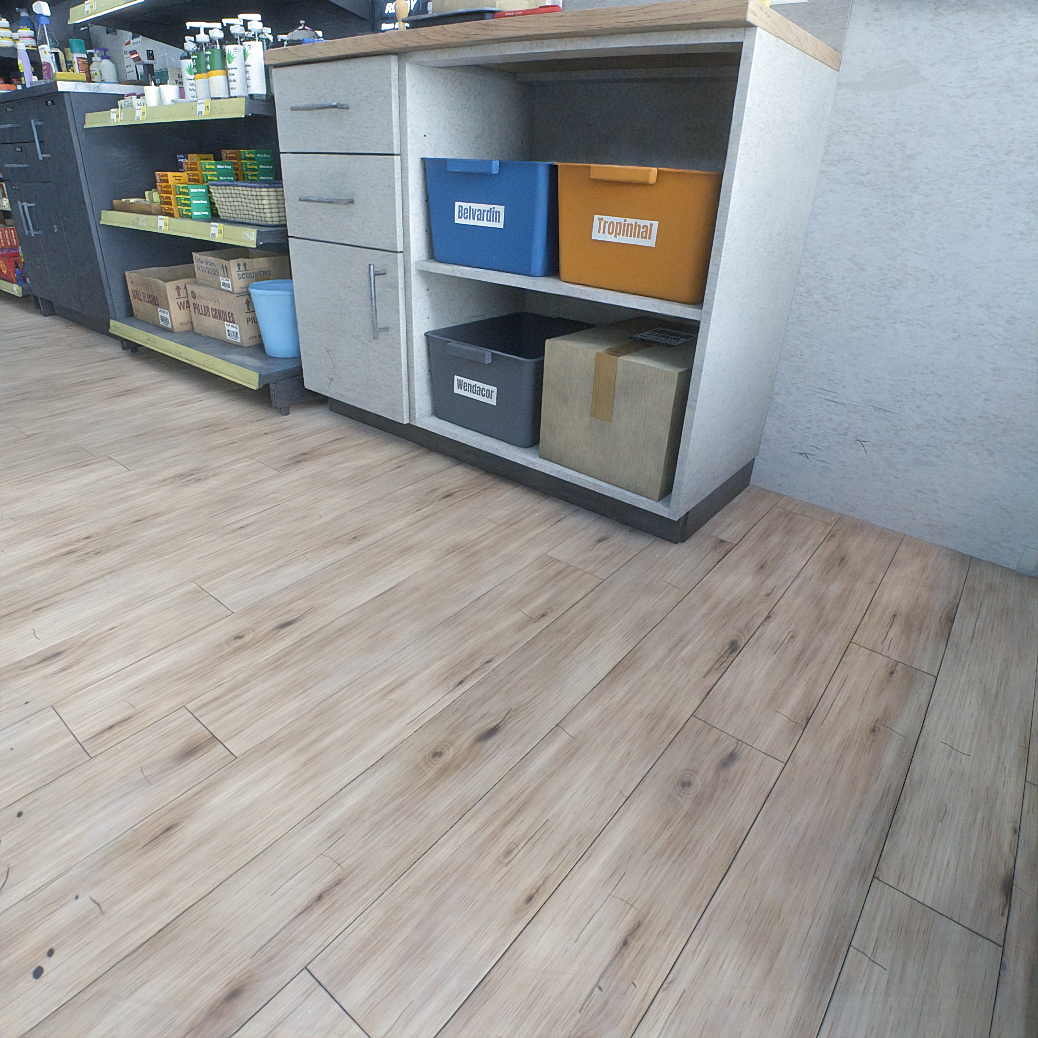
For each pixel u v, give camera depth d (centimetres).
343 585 114.8
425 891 67.1
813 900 67.5
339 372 170.1
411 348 152.6
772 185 107.9
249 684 92.4
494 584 117.1
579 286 121.9
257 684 92.5
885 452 136.6
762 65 90.7
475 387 147.9
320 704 89.8
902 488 137.0
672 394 116.1
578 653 101.6
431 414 163.8
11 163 246.7
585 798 78.2
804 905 67.0
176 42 213.4
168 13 192.8
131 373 216.6
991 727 90.1
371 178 138.3
